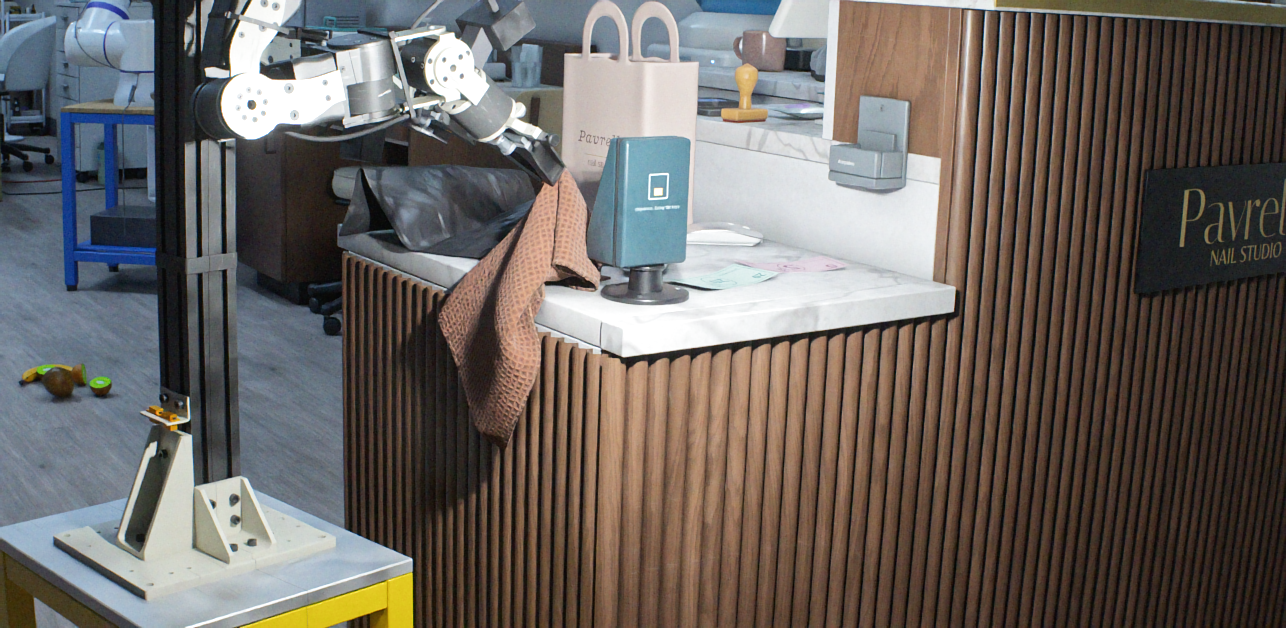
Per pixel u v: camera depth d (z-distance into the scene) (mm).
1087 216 1862
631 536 1533
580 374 1522
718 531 1598
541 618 1622
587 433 1516
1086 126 1826
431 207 1867
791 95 2904
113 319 4679
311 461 3424
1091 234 1867
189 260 1542
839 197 1875
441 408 1769
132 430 3578
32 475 3219
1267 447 2217
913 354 1728
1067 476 1928
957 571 1842
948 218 1731
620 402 1493
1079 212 1846
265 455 3449
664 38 4139
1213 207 1999
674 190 1592
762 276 1726
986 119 1720
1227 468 2161
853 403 1678
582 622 1556
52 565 1552
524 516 1639
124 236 4959
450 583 1790
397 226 1831
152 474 1612
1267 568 2287
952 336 1753
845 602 1739
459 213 1917
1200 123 1974
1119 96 1864
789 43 3479
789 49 3270
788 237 1959
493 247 1774
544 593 1614
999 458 1844
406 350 1826
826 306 1616
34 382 3938
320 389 4010
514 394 1583
